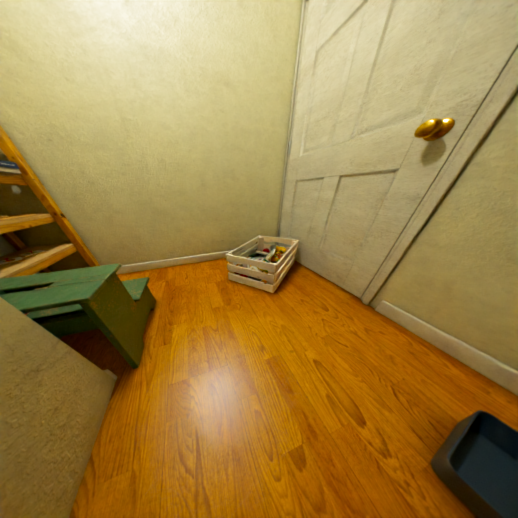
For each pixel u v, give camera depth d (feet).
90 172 2.726
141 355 1.872
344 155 2.389
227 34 2.364
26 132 2.285
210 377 1.636
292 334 2.092
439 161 1.550
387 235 2.103
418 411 1.338
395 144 1.823
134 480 1.059
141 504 0.976
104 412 1.390
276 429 1.264
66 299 1.153
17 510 0.750
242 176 3.531
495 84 1.210
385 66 1.764
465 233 1.502
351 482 1.026
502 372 1.463
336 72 2.244
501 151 1.248
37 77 2.071
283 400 1.437
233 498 0.985
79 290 1.259
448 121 1.435
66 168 2.610
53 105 2.230
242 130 3.068
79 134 2.452
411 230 1.830
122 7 1.987
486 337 1.527
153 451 1.176
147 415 1.369
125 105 2.435
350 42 2.012
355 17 1.921
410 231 1.841
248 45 2.489
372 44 1.812
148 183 3.067
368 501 0.962
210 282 3.372
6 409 0.795
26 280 1.442
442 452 1.048
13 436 0.796
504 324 1.416
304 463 1.103
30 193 2.640
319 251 3.320
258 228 4.417
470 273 1.529
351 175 2.387
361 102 2.038
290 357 1.805
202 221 3.812
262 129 3.161
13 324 0.905
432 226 1.695
